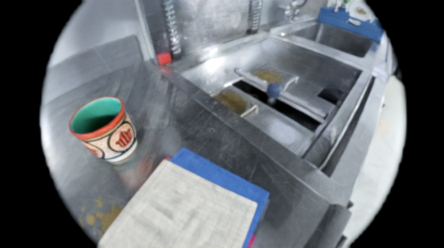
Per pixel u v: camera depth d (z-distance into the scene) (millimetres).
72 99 420
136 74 511
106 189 243
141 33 550
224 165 280
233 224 210
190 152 297
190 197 236
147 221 209
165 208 224
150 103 403
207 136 327
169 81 477
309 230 203
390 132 1401
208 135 329
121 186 249
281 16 1047
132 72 522
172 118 364
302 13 1222
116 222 204
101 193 237
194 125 349
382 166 1136
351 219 881
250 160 288
